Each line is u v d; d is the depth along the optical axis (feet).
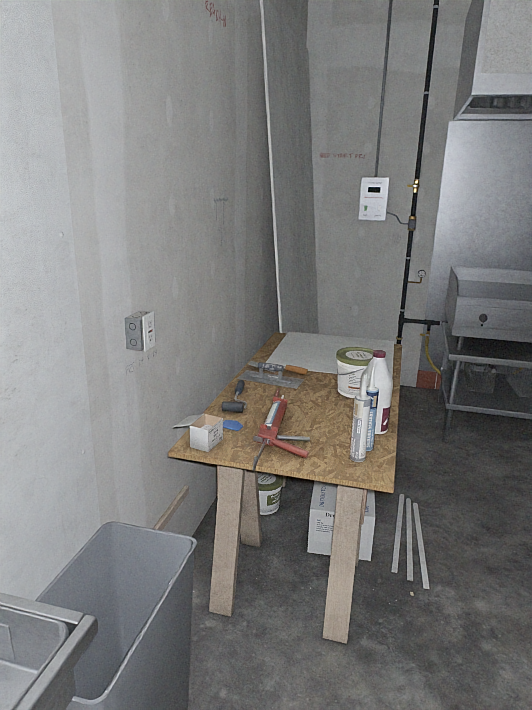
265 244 10.357
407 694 5.605
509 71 7.860
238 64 7.772
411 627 6.442
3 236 3.578
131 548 5.003
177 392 6.831
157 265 5.892
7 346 3.725
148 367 5.941
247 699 5.508
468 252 12.511
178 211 6.281
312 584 7.080
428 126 11.913
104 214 4.758
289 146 10.298
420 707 5.471
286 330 10.325
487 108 10.989
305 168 11.877
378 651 6.105
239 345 9.345
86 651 4.773
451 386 10.585
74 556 4.539
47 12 3.764
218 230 7.685
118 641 5.332
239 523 6.432
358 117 12.225
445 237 12.539
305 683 5.698
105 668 5.126
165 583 5.014
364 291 13.442
